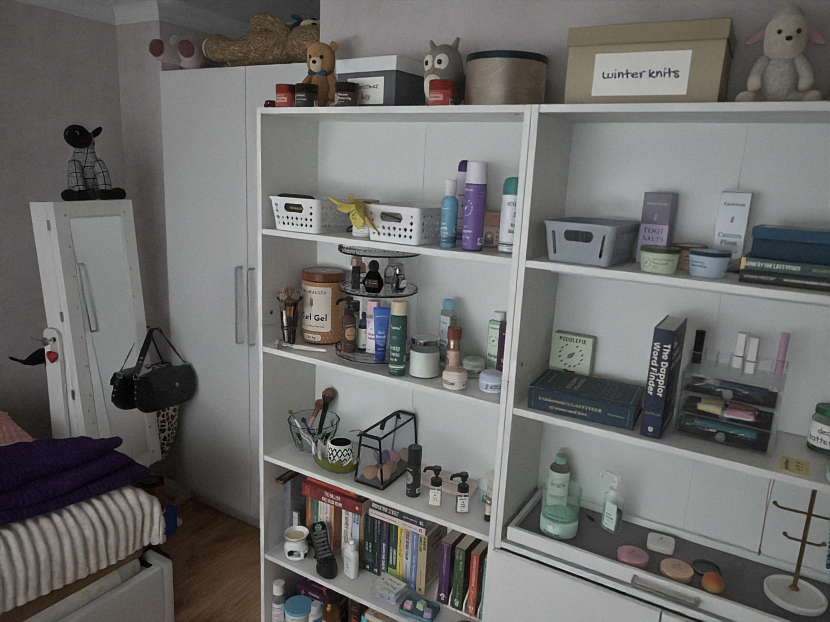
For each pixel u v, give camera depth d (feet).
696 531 5.051
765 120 4.150
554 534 4.954
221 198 8.365
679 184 4.683
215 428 9.235
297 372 6.629
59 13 8.287
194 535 9.182
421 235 5.078
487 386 5.082
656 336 4.240
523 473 5.311
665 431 4.494
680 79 3.900
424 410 6.231
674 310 4.853
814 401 4.467
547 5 5.060
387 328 5.557
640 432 4.411
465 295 5.775
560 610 4.819
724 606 4.243
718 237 4.426
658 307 4.910
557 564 4.842
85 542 6.043
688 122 4.540
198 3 8.540
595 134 4.936
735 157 4.465
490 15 5.316
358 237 5.488
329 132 6.257
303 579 7.055
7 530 5.650
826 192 4.223
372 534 6.291
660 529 5.148
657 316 4.926
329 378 6.809
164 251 9.270
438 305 5.942
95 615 6.226
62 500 6.020
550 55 5.114
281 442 6.580
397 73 5.177
